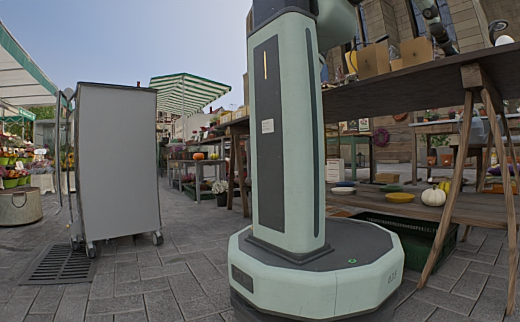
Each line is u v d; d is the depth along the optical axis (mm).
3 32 2059
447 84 722
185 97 6842
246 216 1866
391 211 850
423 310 557
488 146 866
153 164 1266
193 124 11783
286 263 518
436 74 633
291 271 479
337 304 436
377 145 3818
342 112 1418
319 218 549
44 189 2858
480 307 473
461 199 834
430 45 750
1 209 1195
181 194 3130
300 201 526
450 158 2675
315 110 544
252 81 649
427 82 726
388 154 3633
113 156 1115
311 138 535
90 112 1032
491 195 812
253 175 658
